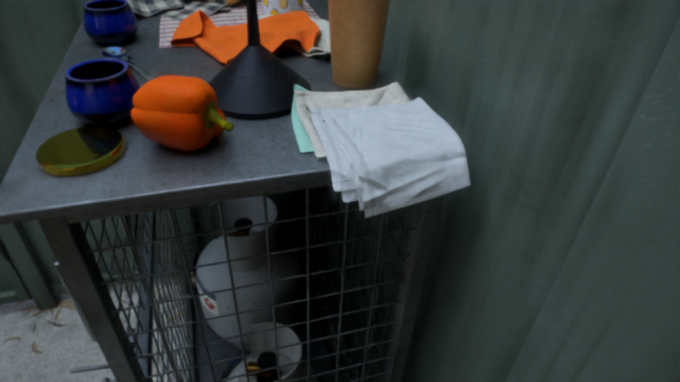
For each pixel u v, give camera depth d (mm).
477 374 669
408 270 645
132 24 717
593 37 369
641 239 342
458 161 488
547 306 461
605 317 388
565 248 454
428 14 609
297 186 489
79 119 500
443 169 487
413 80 684
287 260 1296
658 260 330
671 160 309
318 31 716
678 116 300
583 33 369
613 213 364
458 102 606
